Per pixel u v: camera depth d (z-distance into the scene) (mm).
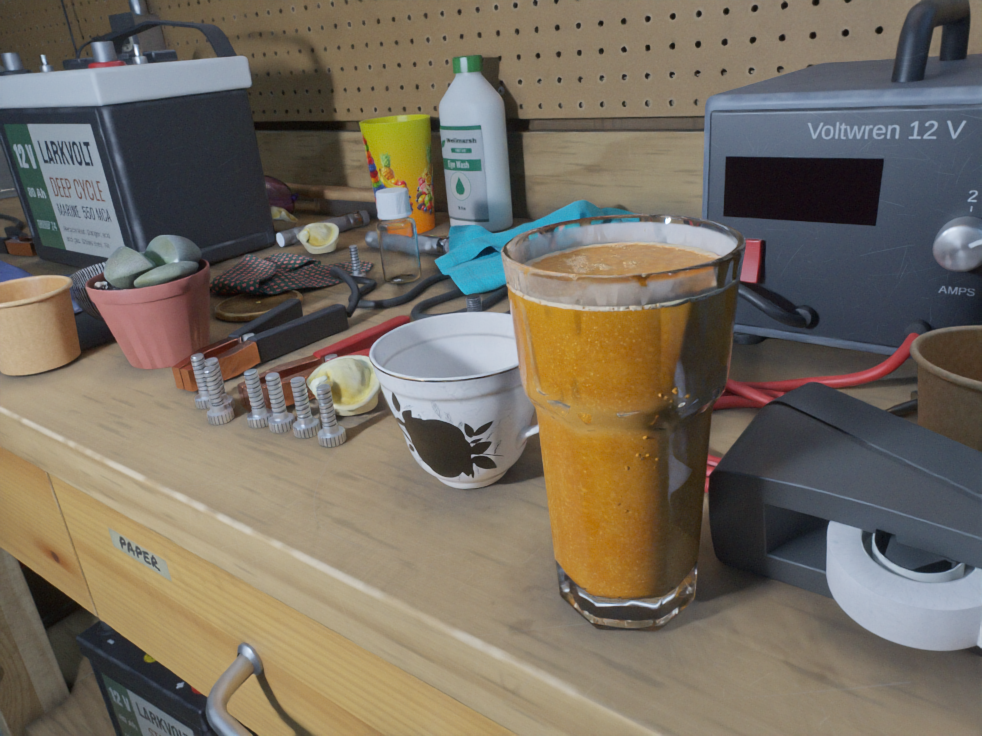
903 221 414
